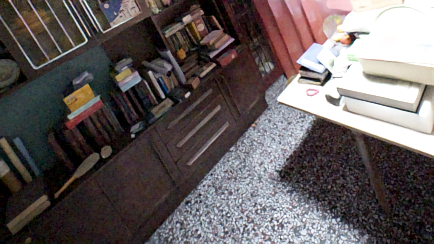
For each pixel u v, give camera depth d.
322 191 1.648
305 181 1.750
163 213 1.898
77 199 1.558
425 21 1.119
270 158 2.027
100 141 1.813
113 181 1.681
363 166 1.687
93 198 1.608
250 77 2.423
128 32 2.215
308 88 1.462
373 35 1.284
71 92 1.736
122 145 1.757
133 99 1.975
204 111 2.111
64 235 1.510
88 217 1.587
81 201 1.570
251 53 2.724
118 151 1.713
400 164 1.608
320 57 1.450
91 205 1.600
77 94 1.745
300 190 1.709
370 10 1.329
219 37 2.311
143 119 1.956
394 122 1.063
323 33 2.180
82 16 1.770
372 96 1.087
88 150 1.769
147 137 1.826
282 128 2.256
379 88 1.090
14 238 1.379
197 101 2.068
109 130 1.857
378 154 1.719
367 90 1.106
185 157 1.980
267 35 2.832
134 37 2.242
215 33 2.361
